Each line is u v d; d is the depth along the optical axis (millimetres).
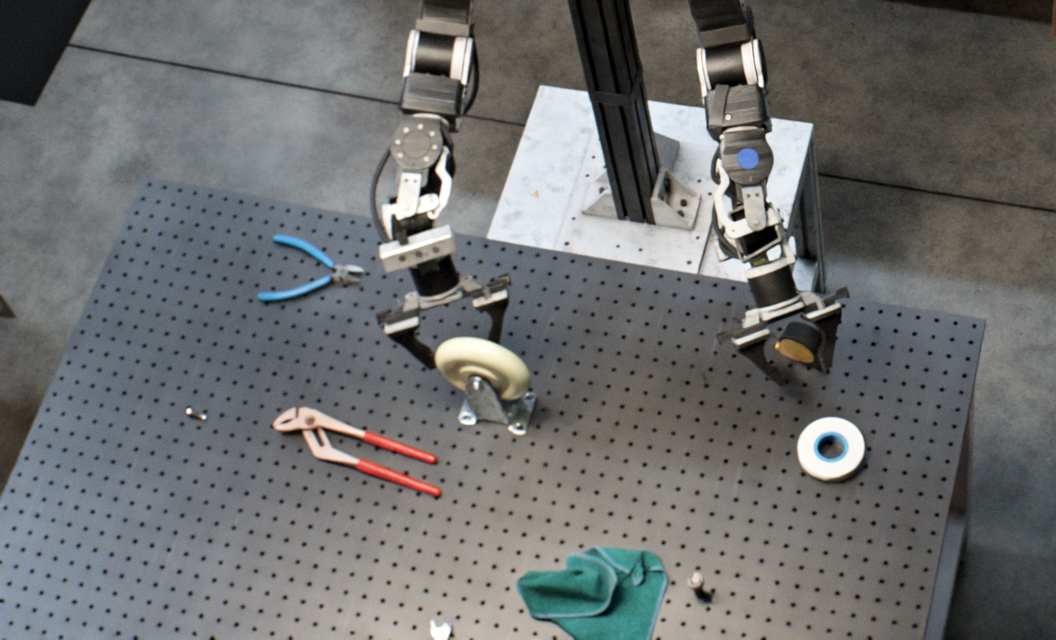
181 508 2452
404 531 2442
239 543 2424
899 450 2524
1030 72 3792
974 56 3816
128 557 2407
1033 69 3797
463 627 2362
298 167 3646
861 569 2420
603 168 3073
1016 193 3619
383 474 2478
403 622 2363
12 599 2360
